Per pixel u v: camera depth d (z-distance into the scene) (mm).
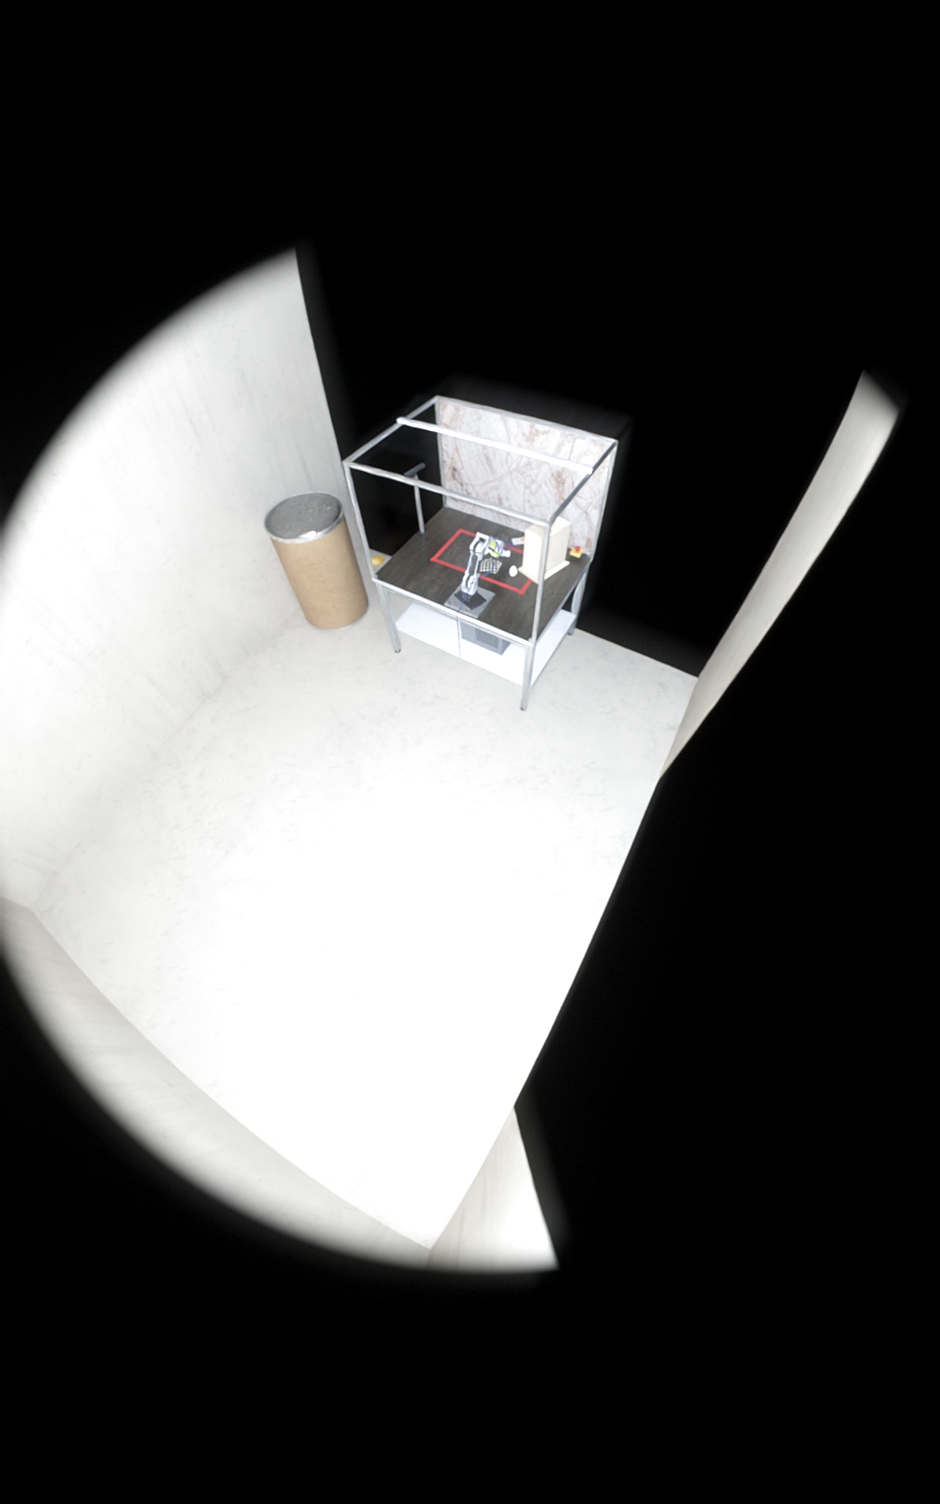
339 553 3245
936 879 413
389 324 2467
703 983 879
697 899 1176
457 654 3332
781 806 927
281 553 3141
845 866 602
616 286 1818
